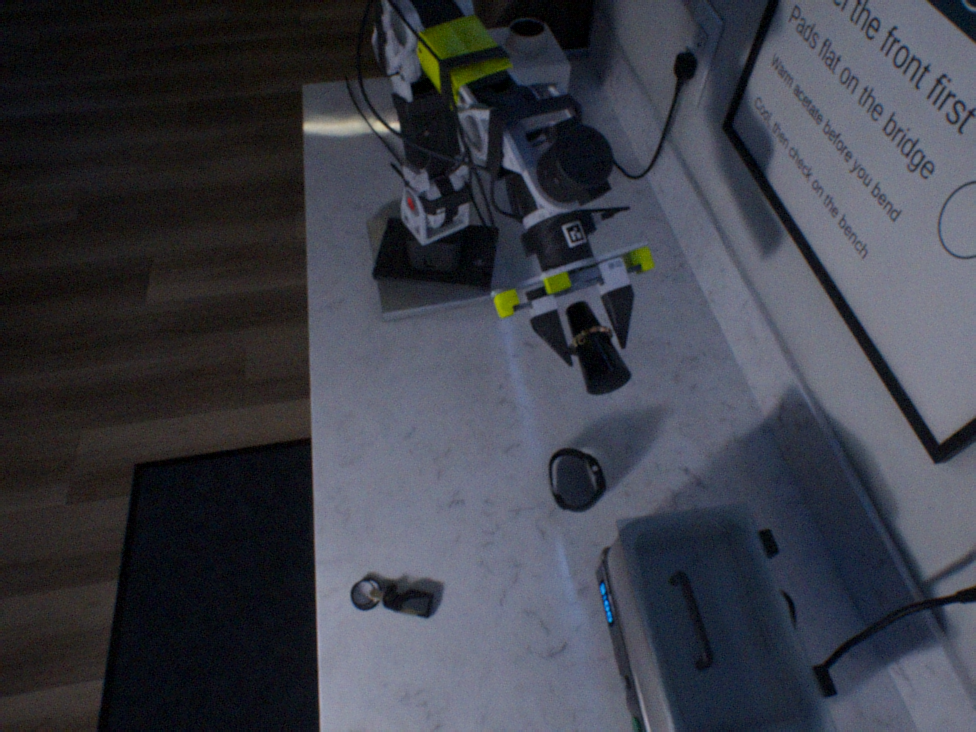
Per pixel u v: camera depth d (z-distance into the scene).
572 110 0.601
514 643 0.691
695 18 0.894
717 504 0.783
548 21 1.304
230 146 2.579
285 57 2.951
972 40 0.489
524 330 0.934
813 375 0.751
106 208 2.368
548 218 0.612
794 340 0.778
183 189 2.431
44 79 2.835
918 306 0.575
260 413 1.878
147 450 1.807
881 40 0.575
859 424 0.684
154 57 2.942
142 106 2.728
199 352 2.001
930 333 0.566
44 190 2.421
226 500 1.719
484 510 0.777
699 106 0.928
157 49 2.980
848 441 0.705
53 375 1.948
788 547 0.754
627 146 1.178
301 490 1.737
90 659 1.498
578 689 0.666
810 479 0.768
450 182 0.848
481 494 0.788
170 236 2.288
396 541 0.754
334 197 1.093
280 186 2.445
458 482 0.797
